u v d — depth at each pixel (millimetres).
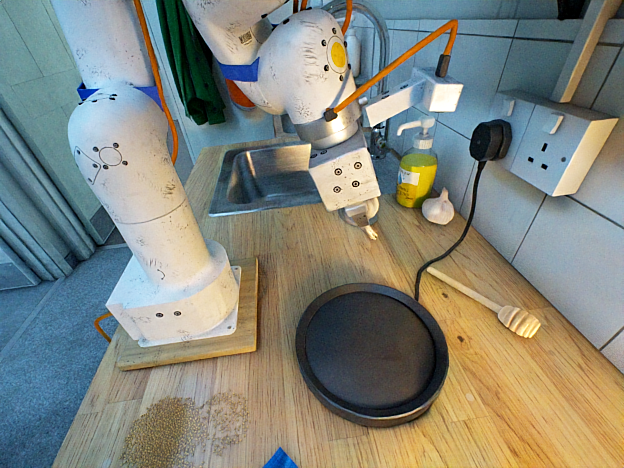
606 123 281
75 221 1977
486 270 444
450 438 278
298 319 402
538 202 383
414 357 328
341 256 498
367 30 928
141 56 318
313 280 458
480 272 442
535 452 264
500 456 264
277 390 328
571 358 328
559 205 354
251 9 236
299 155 963
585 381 307
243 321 391
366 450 276
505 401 299
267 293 445
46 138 1775
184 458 283
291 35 247
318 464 270
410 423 291
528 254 411
